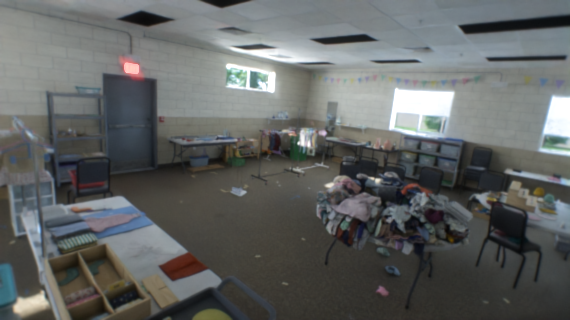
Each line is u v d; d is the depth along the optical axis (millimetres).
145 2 3817
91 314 1372
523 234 3054
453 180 6874
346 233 2507
